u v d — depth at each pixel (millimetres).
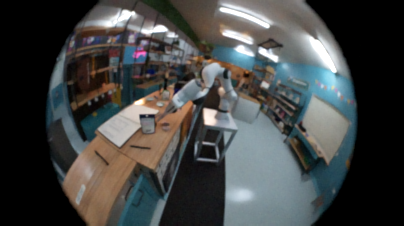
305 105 2275
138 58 4189
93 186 153
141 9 831
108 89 1148
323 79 1131
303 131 1864
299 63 2380
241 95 3116
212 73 703
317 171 992
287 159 1879
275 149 2207
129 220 211
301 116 2469
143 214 403
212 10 1634
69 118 885
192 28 3539
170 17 1702
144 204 448
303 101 2399
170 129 684
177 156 1114
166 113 600
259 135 2684
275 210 738
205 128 1126
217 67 730
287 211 616
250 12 1187
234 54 6284
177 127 728
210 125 1097
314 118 1766
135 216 288
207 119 1187
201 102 659
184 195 1005
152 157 452
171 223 613
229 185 1243
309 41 681
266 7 682
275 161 1795
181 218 707
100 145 358
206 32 3879
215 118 1253
